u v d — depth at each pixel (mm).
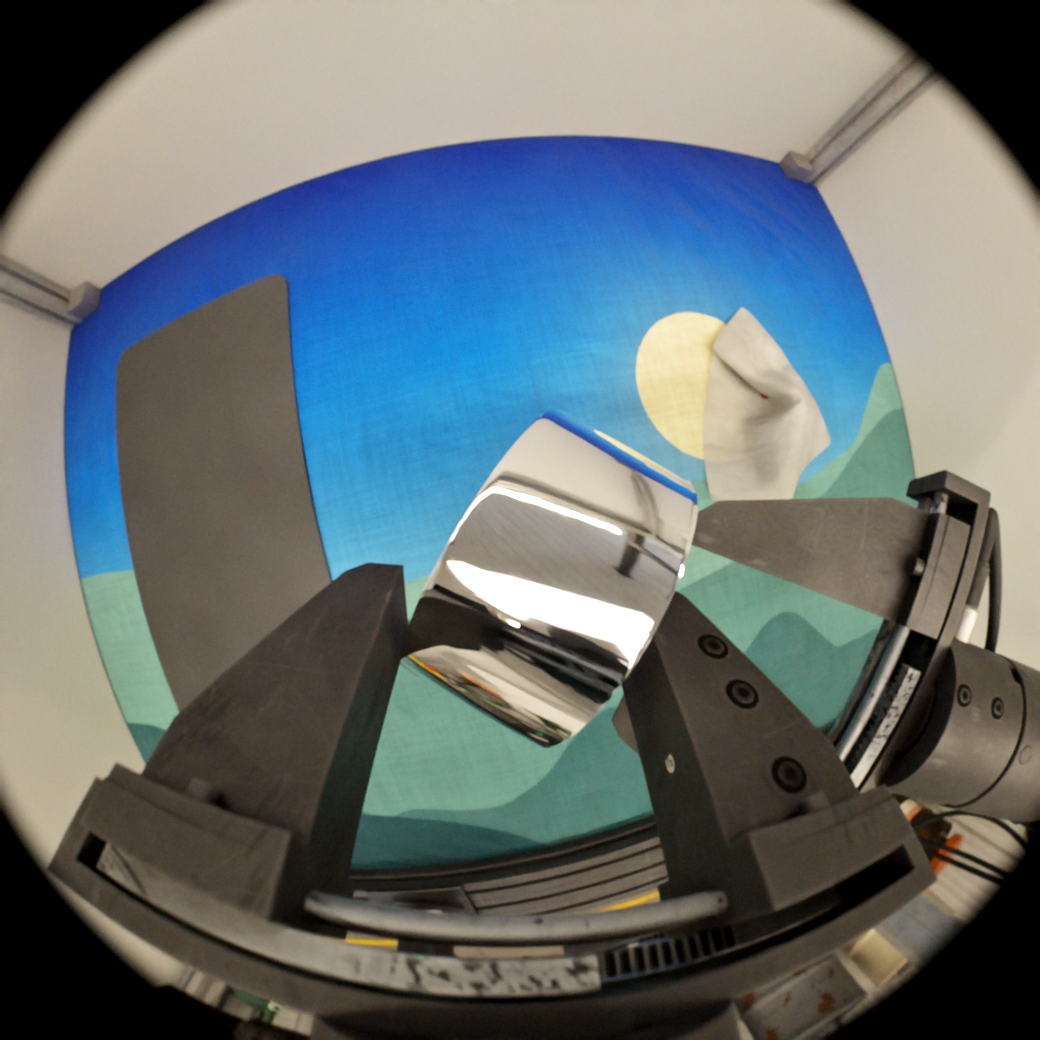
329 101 228
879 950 573
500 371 358
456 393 354
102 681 297
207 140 202
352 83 216
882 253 353
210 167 238
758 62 210
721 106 297
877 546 83
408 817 355
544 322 361
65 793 167
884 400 413
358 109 252
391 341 347
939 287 285
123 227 234
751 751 57
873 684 83
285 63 161
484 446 358
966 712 54
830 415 400
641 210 370
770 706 67
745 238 385
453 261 351
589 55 231
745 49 196
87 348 296
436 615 86
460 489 356
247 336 325
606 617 81
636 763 381
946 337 305
